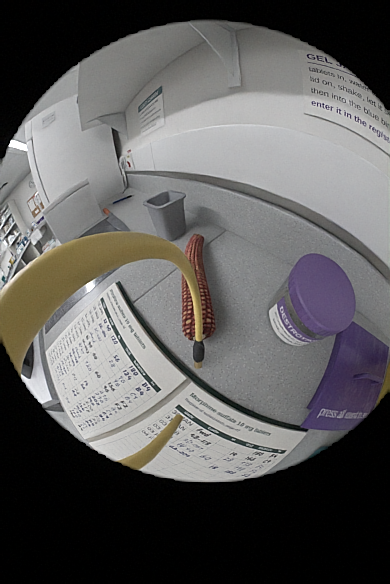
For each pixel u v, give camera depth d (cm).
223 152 17.6
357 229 8.8
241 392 9.4
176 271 23.4
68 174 35.2
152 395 8.0
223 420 6.0
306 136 8.1
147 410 6.4
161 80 12.9
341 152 6.1
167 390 8.8
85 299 17.8
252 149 14.2
